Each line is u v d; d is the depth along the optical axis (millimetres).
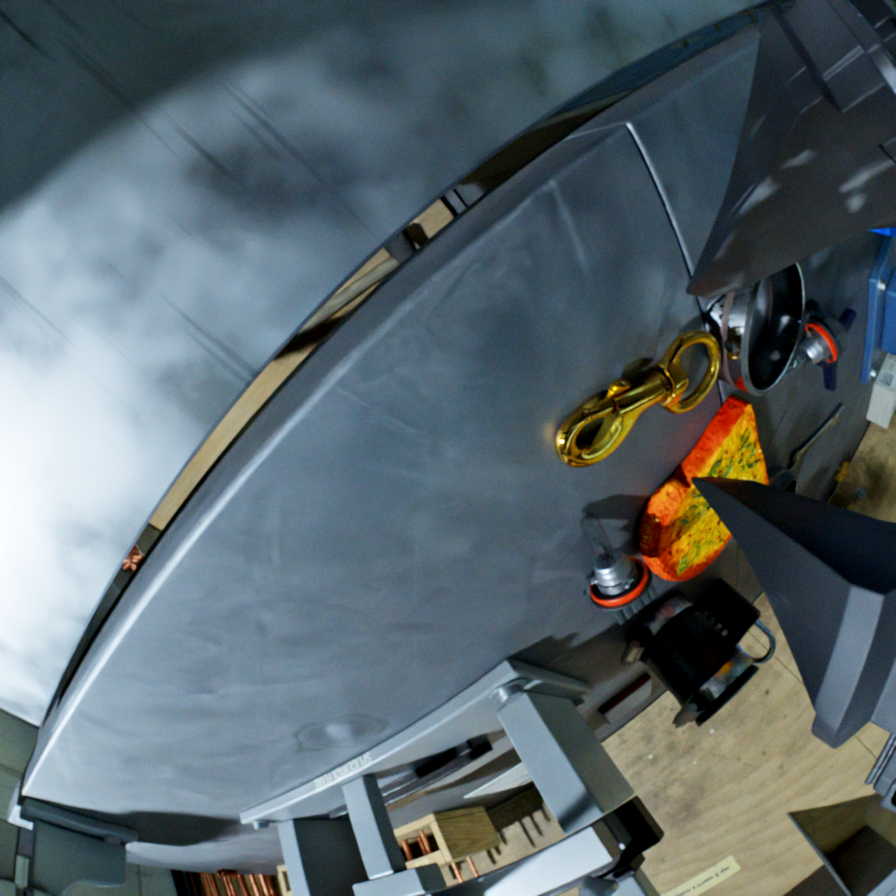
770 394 195
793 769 260
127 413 95
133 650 111
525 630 190
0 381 72
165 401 99
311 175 89
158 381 96
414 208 102
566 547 168
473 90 90
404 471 120
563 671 240
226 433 783
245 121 75
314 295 104
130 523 109
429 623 157
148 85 59
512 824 444
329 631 139
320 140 85
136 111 61
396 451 116
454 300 102
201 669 126
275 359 760
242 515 106
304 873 171
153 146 68
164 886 516
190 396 102
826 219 53
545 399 127
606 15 85
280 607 126
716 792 311
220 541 107
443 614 158
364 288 732
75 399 87
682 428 166
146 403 97
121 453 99
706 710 181
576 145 104
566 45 89
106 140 61
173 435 104
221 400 106
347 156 89
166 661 118
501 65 88
